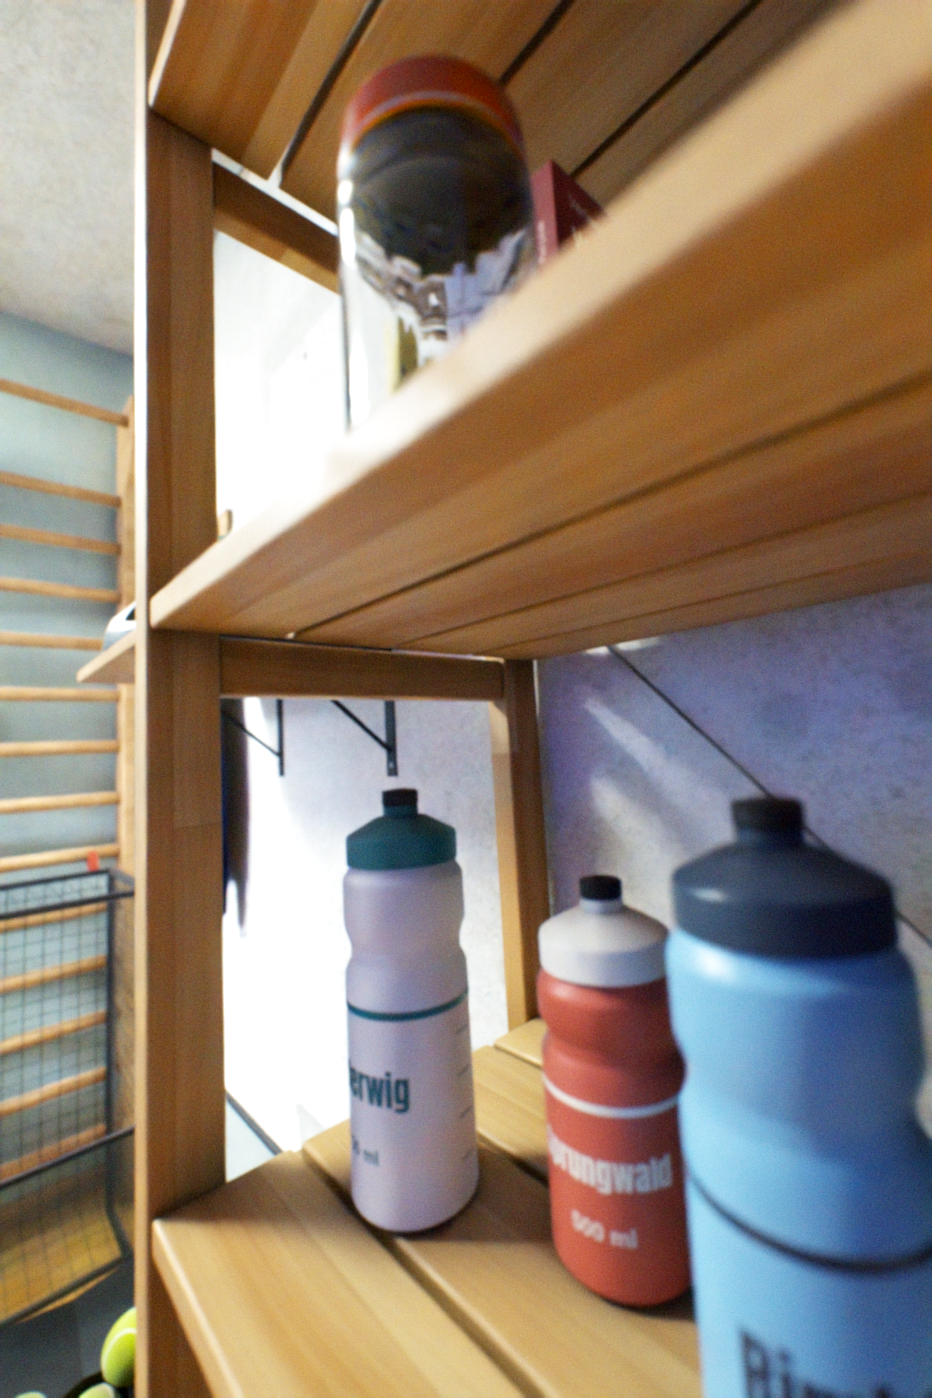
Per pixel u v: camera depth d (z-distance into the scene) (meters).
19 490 1.635
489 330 0.138
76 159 1.256
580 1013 0.276
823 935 0.165
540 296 0.126
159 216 0.394
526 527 0.227
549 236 0.322
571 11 0.355
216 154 1.262
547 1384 0.233
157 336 0.384
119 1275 0.798
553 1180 0.289
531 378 0.135
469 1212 0.321
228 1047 1.237
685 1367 0.236
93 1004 1.620
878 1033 0.160
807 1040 0.162
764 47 0.379
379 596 0.315
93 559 1.738
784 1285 0.161
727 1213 0.173
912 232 0.101
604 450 0.170
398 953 0.322
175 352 0.391
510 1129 0.388
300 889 1.010
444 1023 0.323
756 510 0.223
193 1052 0.352
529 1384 0.237
